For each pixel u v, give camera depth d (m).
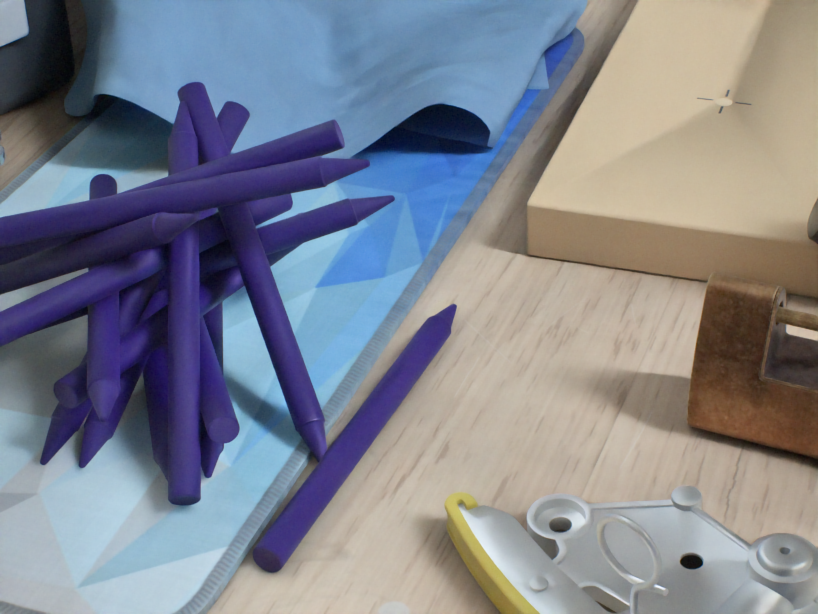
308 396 0.434
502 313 0.488
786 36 0.591
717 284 0.421
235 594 0.395
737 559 0.387
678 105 0.551
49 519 0.416
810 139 0.529
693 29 0.599
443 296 0.497
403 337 0.480
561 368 0.465
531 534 0.401
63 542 0.409
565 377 0.461
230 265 0.464
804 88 0.558
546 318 0.485
